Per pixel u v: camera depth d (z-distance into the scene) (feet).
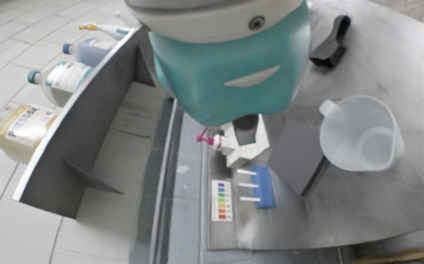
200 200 1.699
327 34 0.990
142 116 1.993
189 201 1.635
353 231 0.594
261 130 1.583
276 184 1.231
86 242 1.033
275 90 0.191
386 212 0.481
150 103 2.168
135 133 1.819
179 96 0.217
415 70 0.441
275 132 1.404
